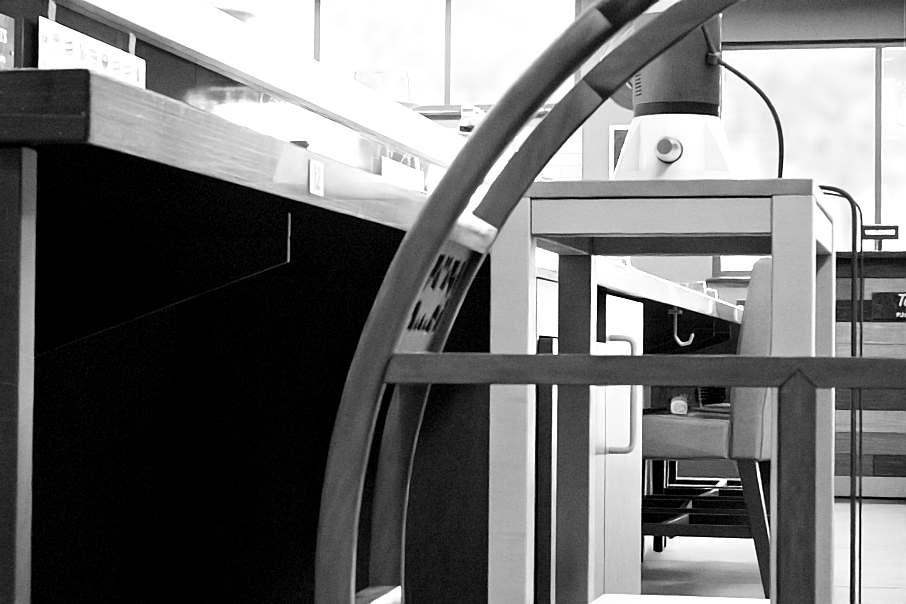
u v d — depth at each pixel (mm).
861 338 2184
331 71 3509
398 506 1268
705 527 5099
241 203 1545
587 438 2411
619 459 3376
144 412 2723
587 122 11494
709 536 5096
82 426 2519
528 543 2058
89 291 1990
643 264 11409
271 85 3193
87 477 2535
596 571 3133
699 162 2180
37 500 2390
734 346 10245
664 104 2193
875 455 9544
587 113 1259
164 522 2797
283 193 1480
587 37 1098
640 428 3637
